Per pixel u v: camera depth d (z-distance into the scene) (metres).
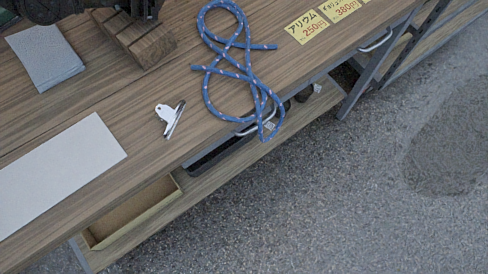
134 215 1.126
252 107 0.550
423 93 1.577
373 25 0.623
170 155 0.514
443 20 1.086
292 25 0.613
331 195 1.379
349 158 1.441
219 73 0.551
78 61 0.551
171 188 1.165
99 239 1.094
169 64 0.573
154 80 0.560
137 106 0.542
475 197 1.402
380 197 1.385
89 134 0.517
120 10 0.549
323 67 0.615
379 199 1.381
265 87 0.542
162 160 0.510
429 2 1.117
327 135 1.476
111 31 0.531
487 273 1.293
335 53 0.597
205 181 1.183
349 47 0.618
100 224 1.111
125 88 0.553
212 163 1.124
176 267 1.252
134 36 0.529
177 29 0.601
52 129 0.521
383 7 0.640
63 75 0.544
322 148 1.453
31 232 0.464
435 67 1.634
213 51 0.587
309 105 1.312
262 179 1.391
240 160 1.217
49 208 0.475
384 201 1.379
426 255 1.308
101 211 0.490
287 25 0.615
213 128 0.533
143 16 0.500
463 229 1.351
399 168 1.435
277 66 0.581
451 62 1.649
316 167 1.420
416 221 1.355
